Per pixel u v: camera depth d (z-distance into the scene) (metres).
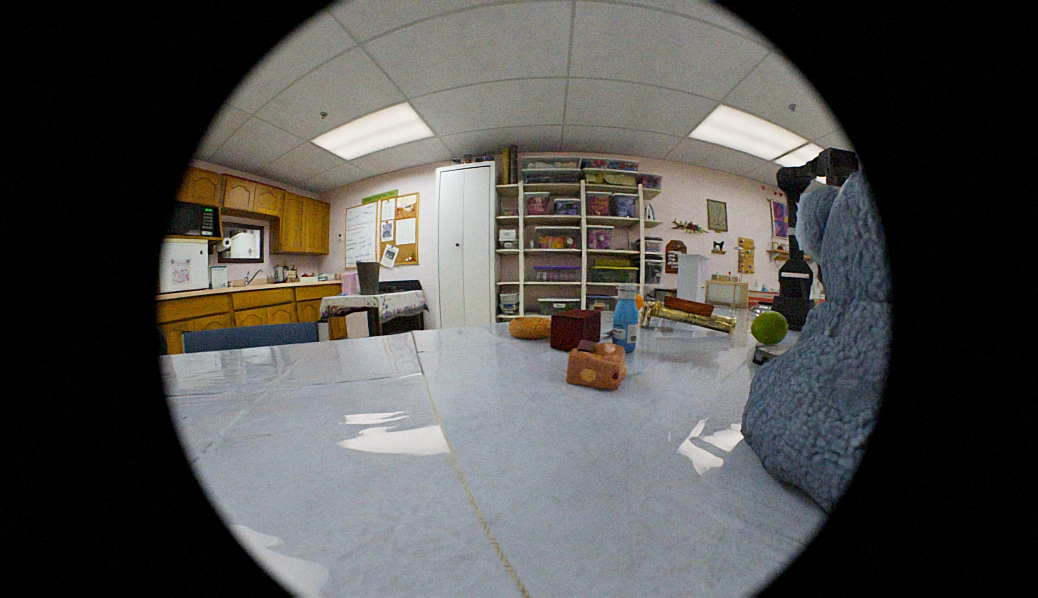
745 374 0.202
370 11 0.466
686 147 1.780
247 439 0.088
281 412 0.130
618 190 2.051
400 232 2.532
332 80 0.836
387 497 0.084
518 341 0.382
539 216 2.085
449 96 1.301
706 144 1.630
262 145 1.128
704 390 0.184
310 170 1.878
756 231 2.115
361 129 1.477
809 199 0.089
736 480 0.080
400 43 0.733
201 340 0.266
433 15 0.595
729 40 0.515
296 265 2.371
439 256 2.213
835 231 0.060
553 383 0.225
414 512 0.078
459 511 0.082
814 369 0.064
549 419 0.163
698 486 0.084
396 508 0.079
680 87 1.026
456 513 0.081
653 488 0.090
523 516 0.081
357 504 0.075
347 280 2.635
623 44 0.788
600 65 0.992
